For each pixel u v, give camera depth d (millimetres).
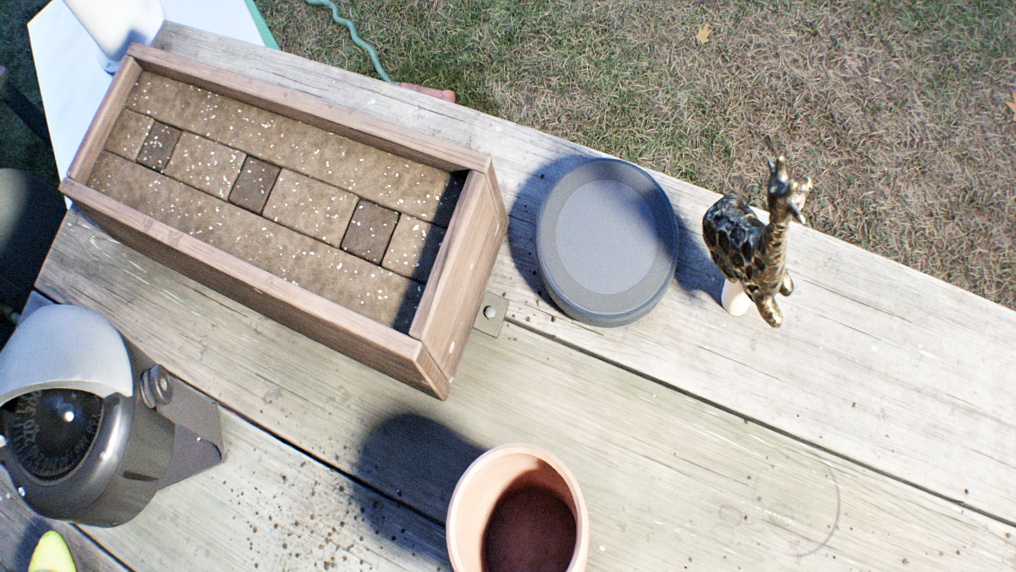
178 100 687
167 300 714
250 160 649
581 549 472
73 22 1113
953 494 540
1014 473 535
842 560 542
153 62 688
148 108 692
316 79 768
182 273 710
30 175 1122
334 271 599
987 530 526
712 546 564
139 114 692
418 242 594
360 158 628
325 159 634
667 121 1695
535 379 630
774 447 579
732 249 533
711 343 614
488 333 646
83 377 487
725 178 1631
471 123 718
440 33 1882
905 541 537
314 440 644
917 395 570
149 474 553
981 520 530
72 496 499
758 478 574
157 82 701
